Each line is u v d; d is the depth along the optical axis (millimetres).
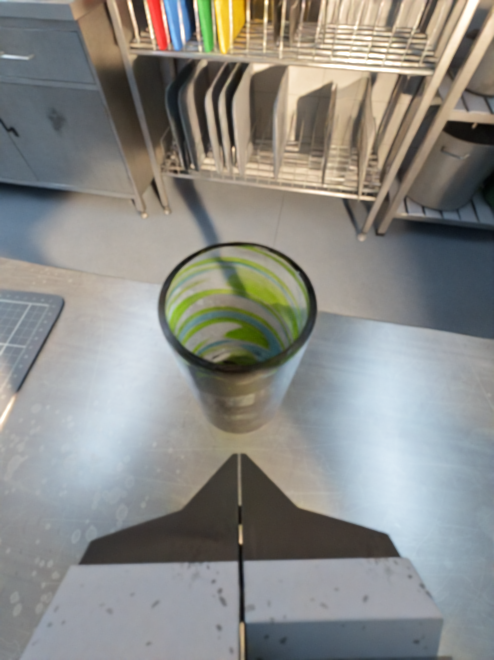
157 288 323
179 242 1598
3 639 180
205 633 51
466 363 274
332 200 1781
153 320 301
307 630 53
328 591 58
